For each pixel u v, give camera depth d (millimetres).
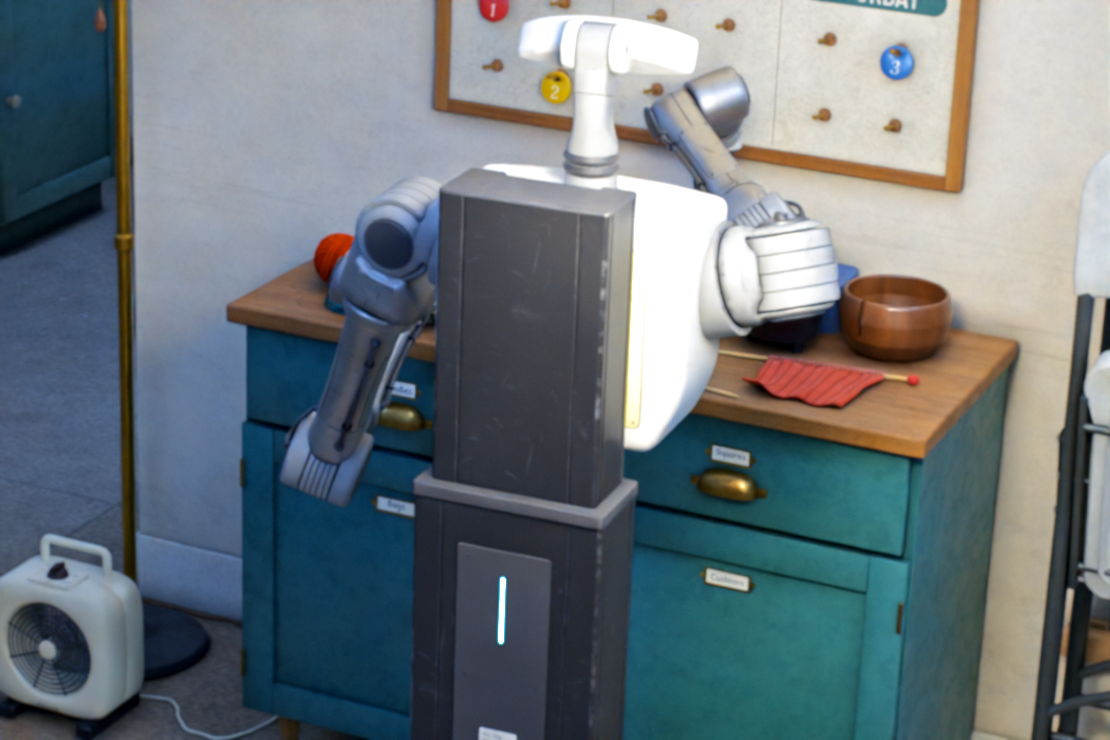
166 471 4851
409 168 4456
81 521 5252
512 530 3124
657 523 3929
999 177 4042
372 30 4407
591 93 3136
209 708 4561
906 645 3845
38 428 5685
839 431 3740
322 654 4260
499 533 3131
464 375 3102
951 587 4026
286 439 3557
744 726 3981
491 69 4317
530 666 3169
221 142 4592
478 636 3183
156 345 4776
